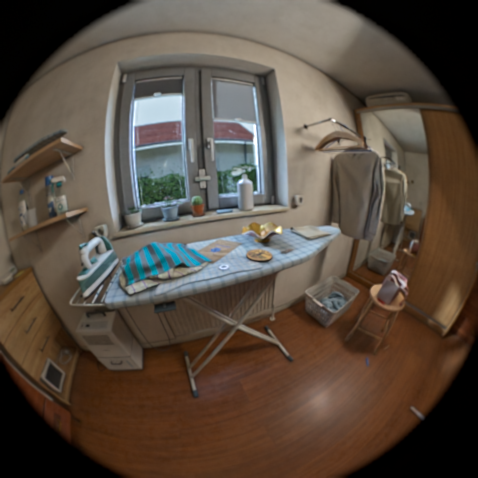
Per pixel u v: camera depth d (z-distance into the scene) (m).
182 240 0.870
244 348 1.034
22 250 0.399
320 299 1.430
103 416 0.310
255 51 0.570
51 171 0.423
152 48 0.364
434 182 0.507
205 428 0.443
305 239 0.700
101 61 0.259
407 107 0.423
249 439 0.371
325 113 0.928
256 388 0.709
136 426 0.349
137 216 0.754
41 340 0.338
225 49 0.517
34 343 0.260
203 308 0.652
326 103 0.898
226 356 0.972
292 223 1.118
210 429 0.438
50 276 0.562
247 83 0.790
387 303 0.654
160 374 0.783
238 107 0.852
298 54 0.602
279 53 0.611
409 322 0.746
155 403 0.557
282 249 0.615
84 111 0.397
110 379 0.622
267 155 1.023
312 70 0.739
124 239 0.741
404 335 0.665
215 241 0.741
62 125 0.354
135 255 0.507
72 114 0.361
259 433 0.404
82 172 0.533
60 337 0.619
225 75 0.707
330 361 0.782
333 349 0.870
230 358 0.954
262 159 1.022
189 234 0.874
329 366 0.746
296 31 0.328
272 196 1.126
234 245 0.680
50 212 0.434
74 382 0.432
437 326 0.431
